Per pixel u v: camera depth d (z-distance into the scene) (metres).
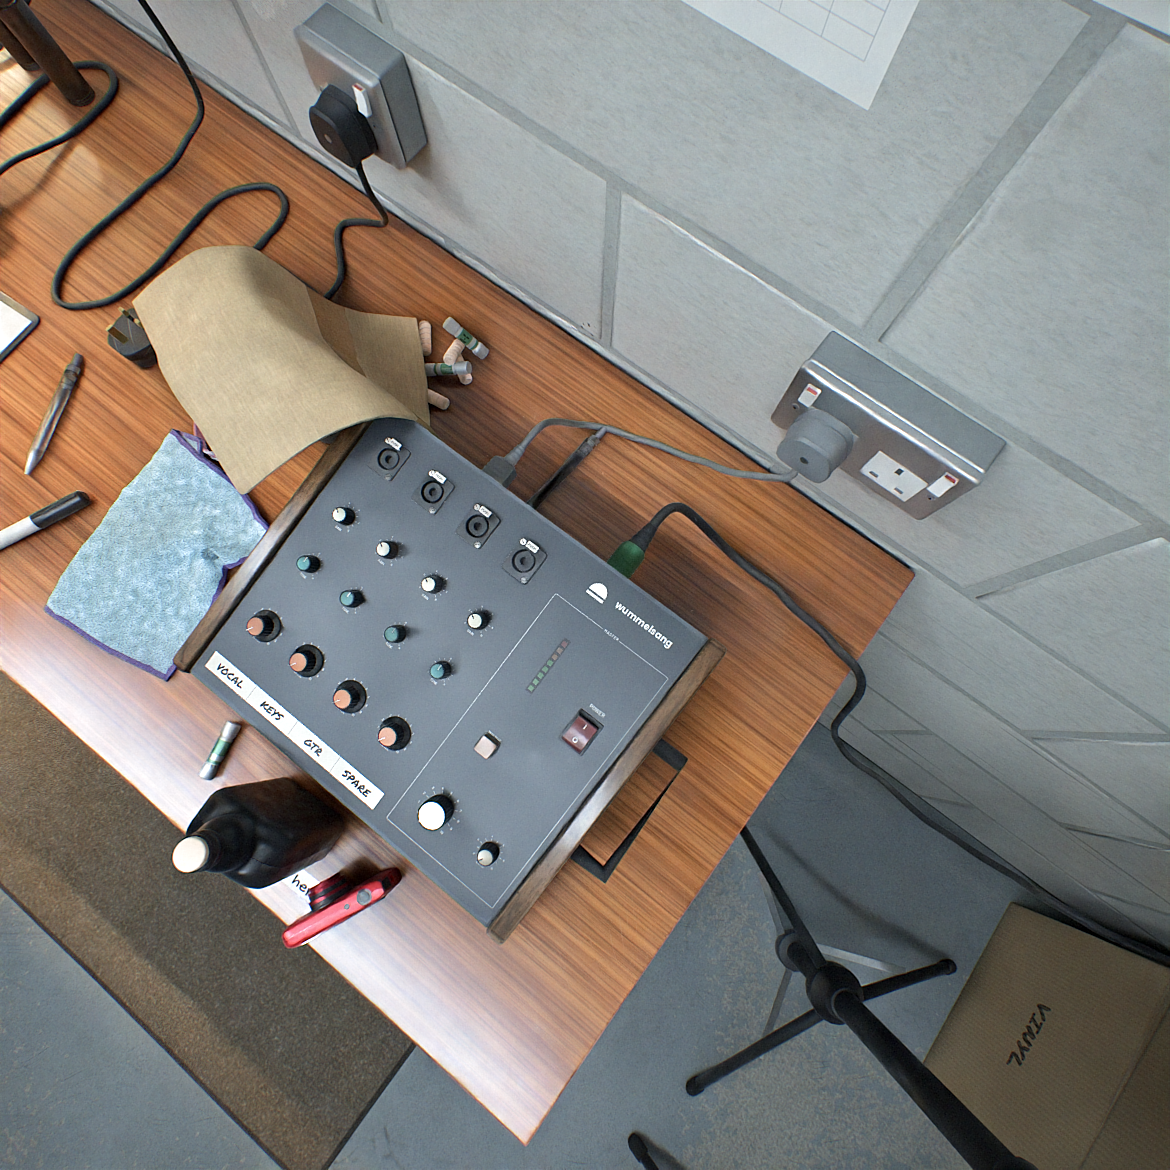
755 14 0.336
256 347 0.511
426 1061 1.358
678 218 0.493
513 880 0.523
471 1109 1.340
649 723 0.512
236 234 0.753
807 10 0.320
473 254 0.744
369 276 0.741
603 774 0.519
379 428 0.559
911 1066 0.852
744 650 0.648
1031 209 0.330
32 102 0.792
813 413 0.496
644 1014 1.378
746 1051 1.229
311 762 0.549
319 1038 1.362
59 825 1.453
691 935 1.412
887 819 1.466
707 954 1.404
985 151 0.323
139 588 0.651
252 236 0.753
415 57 0.535
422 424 0.566
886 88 0.328
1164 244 0.308
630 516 0.679
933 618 0.748
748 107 0.382
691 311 0.571
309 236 0.753
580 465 0.691
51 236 0.751
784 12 0.327
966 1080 1.243
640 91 0.420
